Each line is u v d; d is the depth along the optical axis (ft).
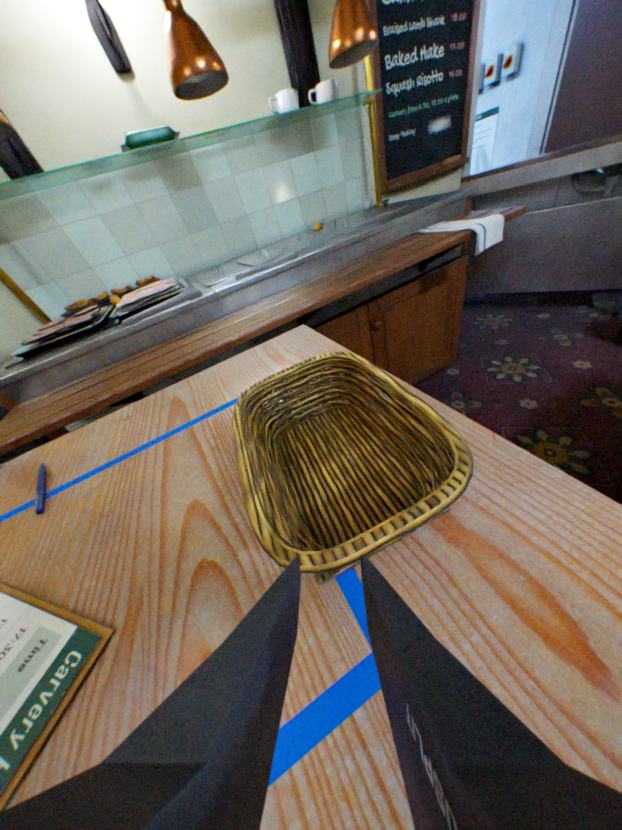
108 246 3.603
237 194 3.992
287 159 4.073
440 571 0.606
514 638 0.497
